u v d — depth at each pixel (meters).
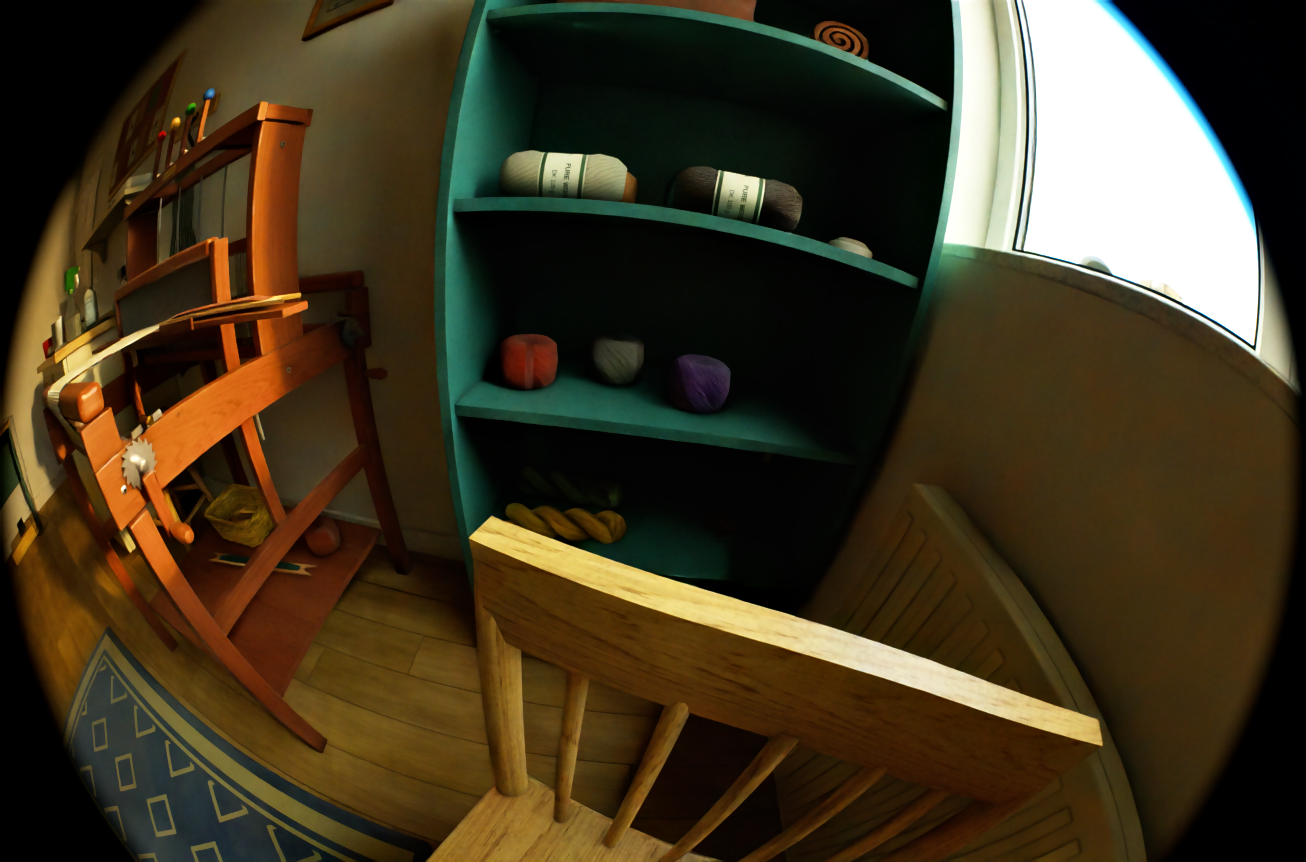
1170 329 0.107
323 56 0.348
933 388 0.471
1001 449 0.341
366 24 0.330
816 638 0.143
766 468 0.808
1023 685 0.193
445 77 0.472
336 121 0.474
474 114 0.350
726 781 0.678
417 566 1.060
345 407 0.860
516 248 0.668
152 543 0.215
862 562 0.608
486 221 0.505
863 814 0.314
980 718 0.109
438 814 0.509
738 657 0.148
